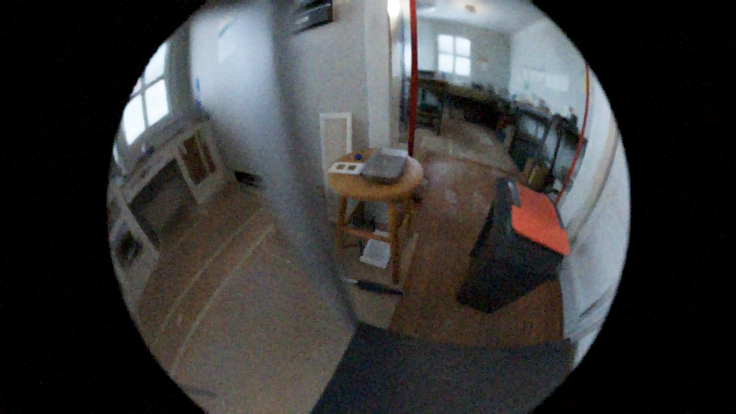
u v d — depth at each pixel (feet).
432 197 4.019
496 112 8.533
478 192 4.132
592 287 0.769
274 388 1.173
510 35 4.939
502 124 7.679
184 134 2.943
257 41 0.165
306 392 1.227
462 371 0.941
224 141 3.981
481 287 1.650
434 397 0.790
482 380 0.794
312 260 0.577
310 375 1.439
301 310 2.173
